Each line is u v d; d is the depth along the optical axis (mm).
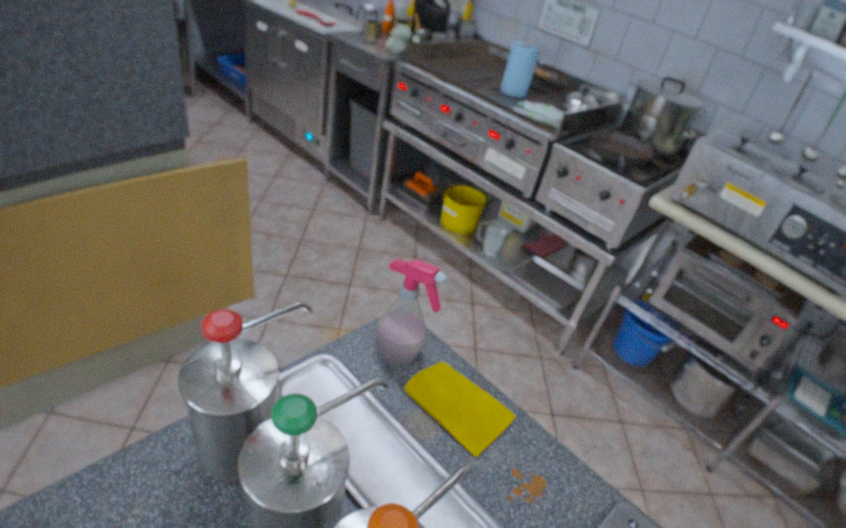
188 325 1808
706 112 1835
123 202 1306
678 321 1823
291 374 798
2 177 1051
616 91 2244
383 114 2467
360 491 671
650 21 2022
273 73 2980
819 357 1784
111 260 1377
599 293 2317
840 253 1291
